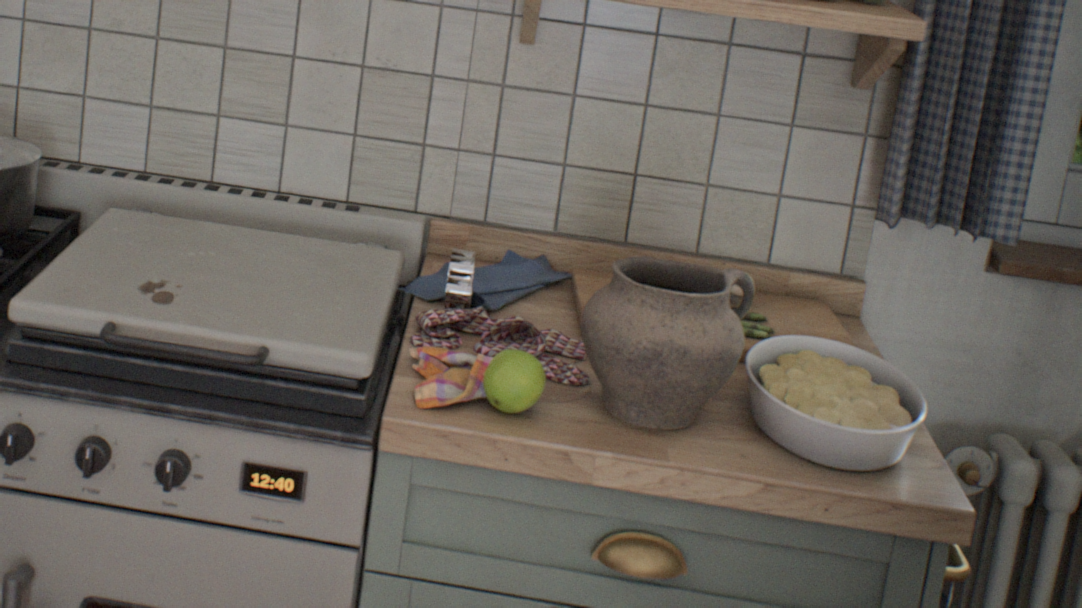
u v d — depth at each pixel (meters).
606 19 2.251
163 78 2.351
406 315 2.141
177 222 2.202
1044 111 2.298
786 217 2.267
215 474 1.773
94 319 1.819
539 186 2.305
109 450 1.776
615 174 2.288
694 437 1.753
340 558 1.766
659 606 1.733
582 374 1.892
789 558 1.713
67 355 1.835
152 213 2.259
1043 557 2.163
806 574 1.713
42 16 2.358
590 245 2.289
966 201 2.155
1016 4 2.087
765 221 2.272
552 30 2.264
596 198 2.298
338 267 2.087
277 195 2.325
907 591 1.694
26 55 2.373
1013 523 2.155
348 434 1.735
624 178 2.287
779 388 1.814
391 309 2.101
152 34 2.342
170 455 1.756
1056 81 2.289
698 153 2.267
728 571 1.724
